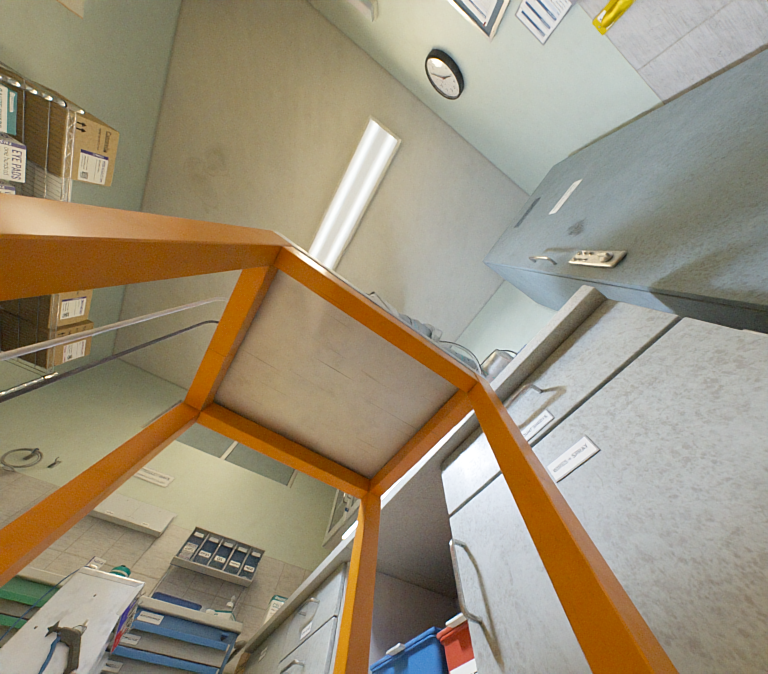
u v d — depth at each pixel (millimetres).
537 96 1170
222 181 2000
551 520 212
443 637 573
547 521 214
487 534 474
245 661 1426
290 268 348
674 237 521
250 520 2173
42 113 1153
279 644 1035
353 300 366
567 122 1194
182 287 2347
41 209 123
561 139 1308
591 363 473
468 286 2323
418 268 2261
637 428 357
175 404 2648
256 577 1905
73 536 1583
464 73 1320
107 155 1375
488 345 1936
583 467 391
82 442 1965
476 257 2219
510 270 1243
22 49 1186
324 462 527
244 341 432
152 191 2032
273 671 952
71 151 1206
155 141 1898
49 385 2138
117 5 1374
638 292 557
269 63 1717
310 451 527
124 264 153
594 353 479
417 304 2396
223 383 467
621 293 623
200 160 1945
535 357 584
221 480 2292
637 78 863
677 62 762
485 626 393
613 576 183
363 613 364
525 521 229
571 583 178
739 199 451
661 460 317
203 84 1764
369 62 1712
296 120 1841
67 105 1110
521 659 333
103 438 2057
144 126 1793
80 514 288
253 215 2097
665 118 749
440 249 2194
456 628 557
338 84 1759
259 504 2309
